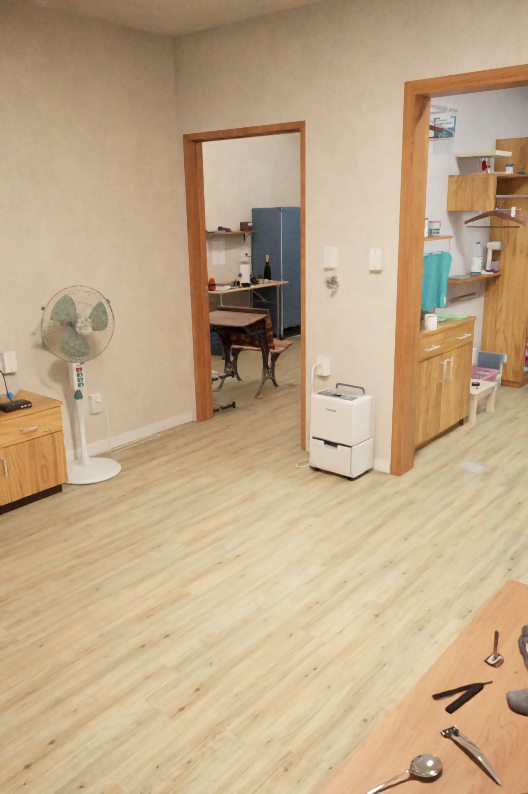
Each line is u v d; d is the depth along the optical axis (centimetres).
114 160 429.0
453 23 330.4
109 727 215.3
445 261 466.0
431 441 466.1
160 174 459.3
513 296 577.2
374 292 392.2
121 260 445.8
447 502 371.2
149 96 441.9
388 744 147.6
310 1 374.6
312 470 419.1
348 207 390.9
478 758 141.0
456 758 143.6
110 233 435.6
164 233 470.4
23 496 369.7
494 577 296.7
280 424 507.9
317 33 379.3
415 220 370.7
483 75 325.4
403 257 373.9
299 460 435.9
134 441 475.2
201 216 481.7
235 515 360.2
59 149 398.3
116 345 454.0
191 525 349.9
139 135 440.8
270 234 794.0
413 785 137.2
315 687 231.2
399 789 136.3
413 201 365.6
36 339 406.9
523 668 170.7
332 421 397.8
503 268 577.5
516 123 586.5
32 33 374.5
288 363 702.3
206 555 319.6
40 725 216.7
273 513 361.7
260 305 828.8
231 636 259.3
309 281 420.6
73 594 289.5
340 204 394.0
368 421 400.0
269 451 452.7
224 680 235.4
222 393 594.6
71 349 385.4
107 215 431.6
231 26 416.4
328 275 410.4
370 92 366.4
